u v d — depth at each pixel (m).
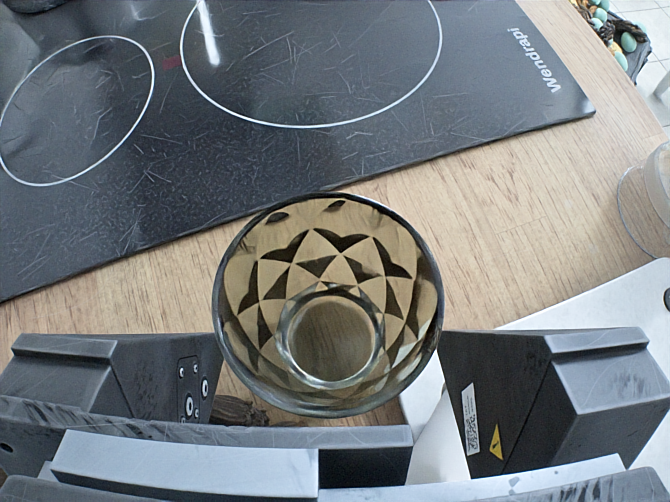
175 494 0.055
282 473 0.057
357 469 0.064
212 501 0.055
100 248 0.274
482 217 0.286
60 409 0.064
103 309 0.267
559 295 0.267
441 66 0.322
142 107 0.312
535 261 0.275
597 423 0.069
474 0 0.351
